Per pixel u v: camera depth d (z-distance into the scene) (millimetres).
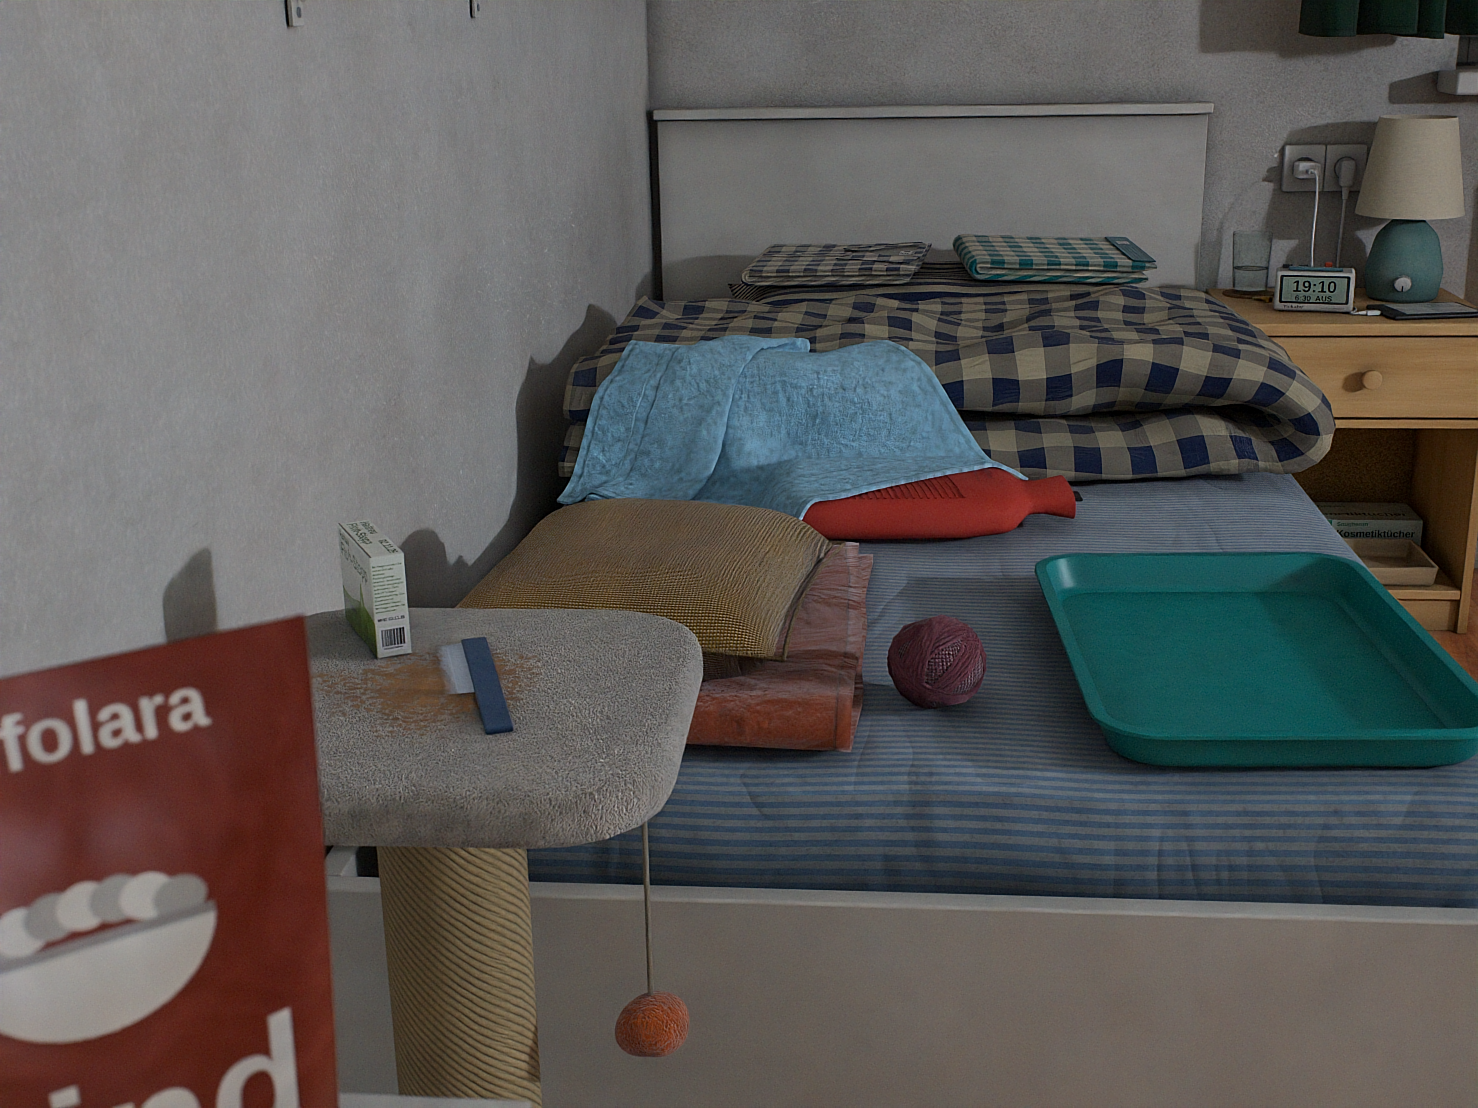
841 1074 1323
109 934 307
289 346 1326
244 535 1239
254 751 318
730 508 1584
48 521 954
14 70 913
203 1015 319
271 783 321
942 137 3098
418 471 1682
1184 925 1260
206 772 313
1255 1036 1282
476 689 1027
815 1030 1314
